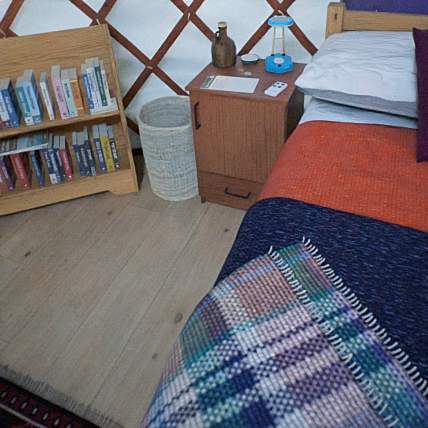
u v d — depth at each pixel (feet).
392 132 4.321
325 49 4.933
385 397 2.140
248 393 2.178
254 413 2.097
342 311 2.559
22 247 5.886
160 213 6.346
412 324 2.493
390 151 4.036
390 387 2.176
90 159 6.329
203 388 2.222
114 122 6.844
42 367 4.416
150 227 6.103
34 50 5.947
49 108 5.837
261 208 3.490
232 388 2.203
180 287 5.191
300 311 2.556
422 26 5.421
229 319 2.558
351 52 4.707
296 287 2.730
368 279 2.778
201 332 2.565
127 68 6.841
